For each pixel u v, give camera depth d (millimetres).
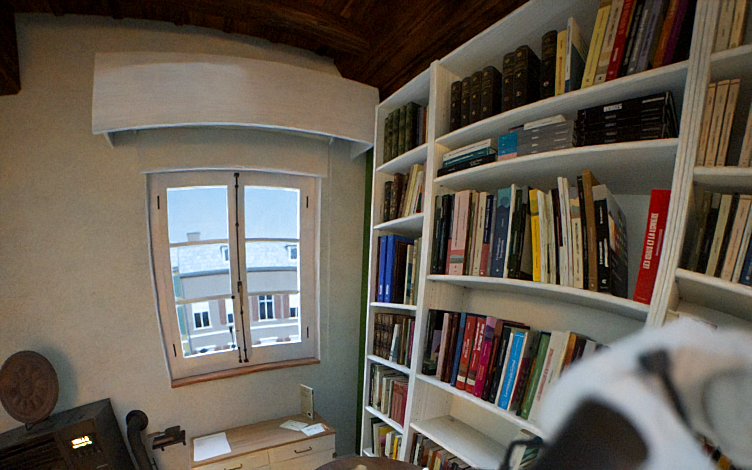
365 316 1790
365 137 894
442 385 1025
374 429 1608
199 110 563
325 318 1738
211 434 1718
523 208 521
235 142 862
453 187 714
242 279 1397
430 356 1068
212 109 582
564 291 528
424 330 1039
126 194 781
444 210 736
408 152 709
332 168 1176
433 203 750
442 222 766
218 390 1639
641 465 61
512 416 797
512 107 368
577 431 74
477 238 689
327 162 1130
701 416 96
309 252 1506
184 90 481
